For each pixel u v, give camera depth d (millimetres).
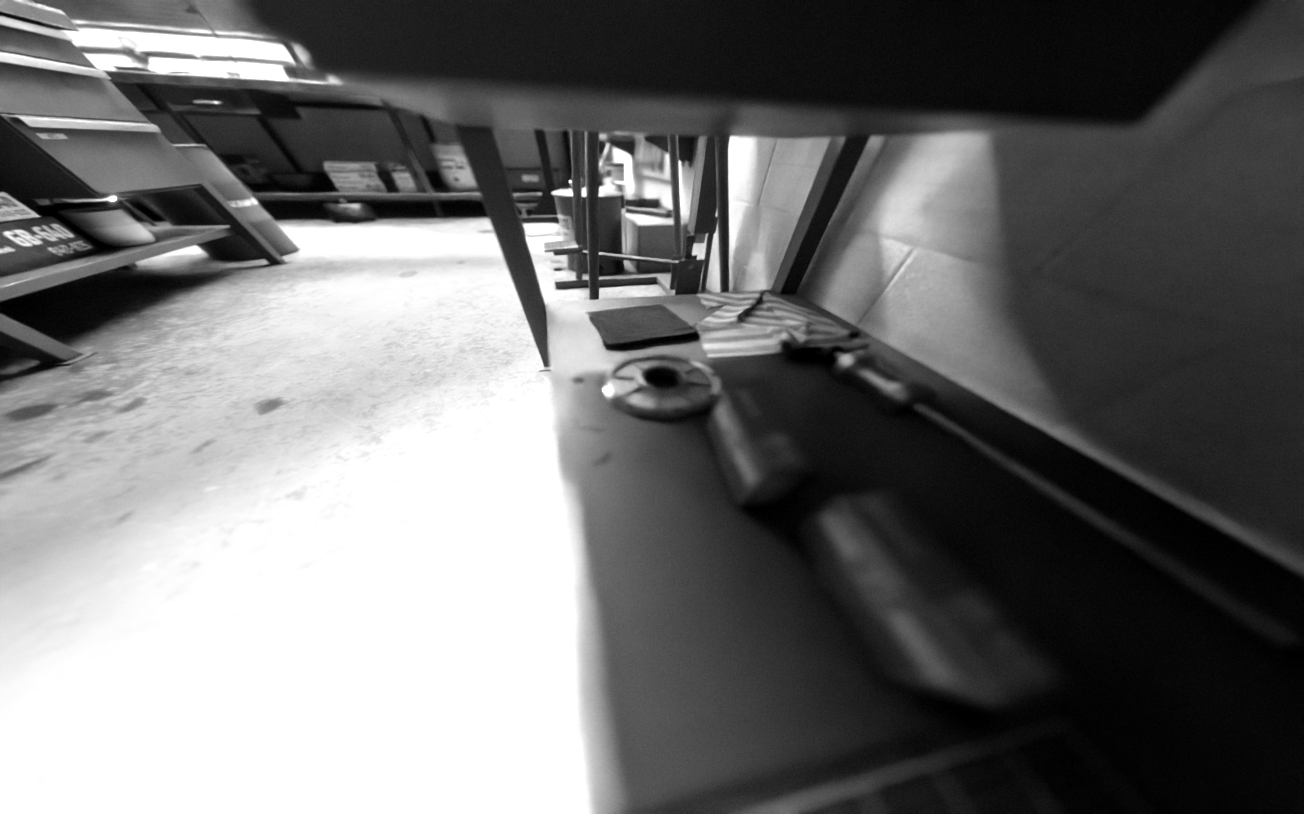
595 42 151
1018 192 421
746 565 281
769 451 270
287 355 902
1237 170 286
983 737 198
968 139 458
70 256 981
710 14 151
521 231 579
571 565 277
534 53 150
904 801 178
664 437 404
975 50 182
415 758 315
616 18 146
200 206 1413
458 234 2173
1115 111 225
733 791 179
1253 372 298
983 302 481
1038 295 423
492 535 498
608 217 1358
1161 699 216
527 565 463
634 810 174
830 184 620
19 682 353
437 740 325
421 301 1233
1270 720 209
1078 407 410
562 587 441
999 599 263
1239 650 239
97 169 982
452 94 172
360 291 1302
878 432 419
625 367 515
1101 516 289
